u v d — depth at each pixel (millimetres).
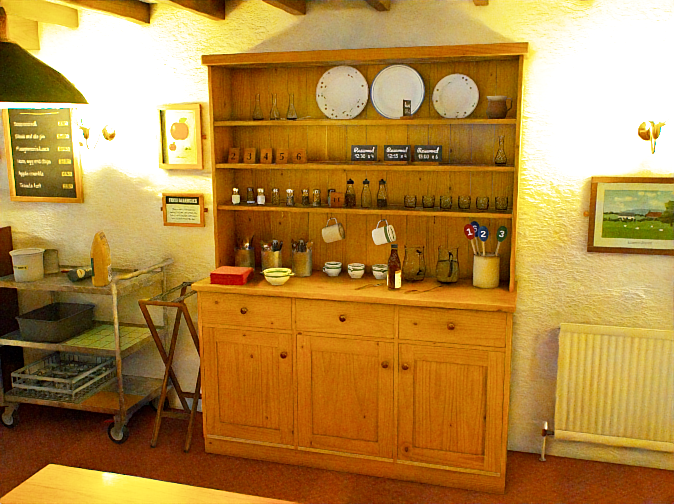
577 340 3196
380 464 3188
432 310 2970
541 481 3154
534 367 3349
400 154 3230
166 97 3645
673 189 3015
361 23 3281
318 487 3114
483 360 2946
